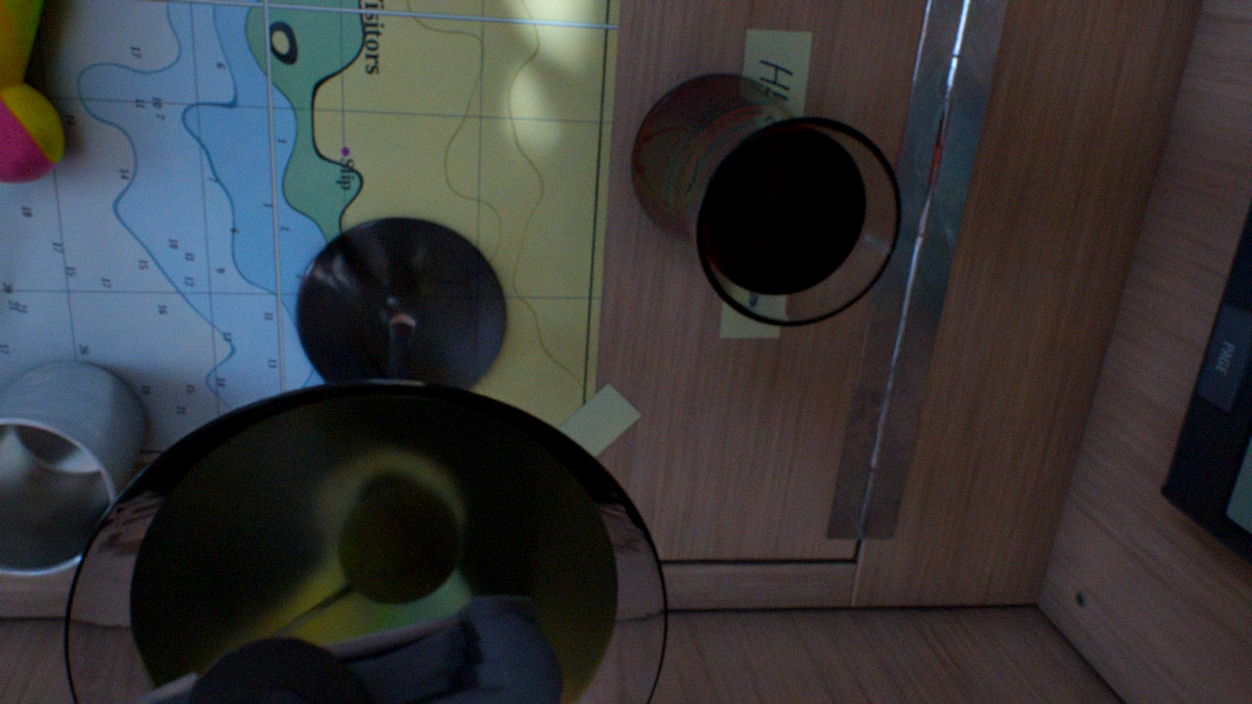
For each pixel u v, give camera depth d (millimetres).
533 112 340
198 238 336
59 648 361
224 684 81
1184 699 362
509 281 359
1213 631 351
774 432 397
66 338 340
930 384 402
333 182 337
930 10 351
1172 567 370
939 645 418
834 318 385
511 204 349
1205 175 362
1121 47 368
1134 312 395
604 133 347
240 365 353
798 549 418
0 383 341
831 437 402
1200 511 336
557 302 364
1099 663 407
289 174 334
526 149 344
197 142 326
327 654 85
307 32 320
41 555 315
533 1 328
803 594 426
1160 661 375
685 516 403
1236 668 340
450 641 91
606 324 370
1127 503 395
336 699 83
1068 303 400
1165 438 376
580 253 359
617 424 384
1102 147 380
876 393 398
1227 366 324
